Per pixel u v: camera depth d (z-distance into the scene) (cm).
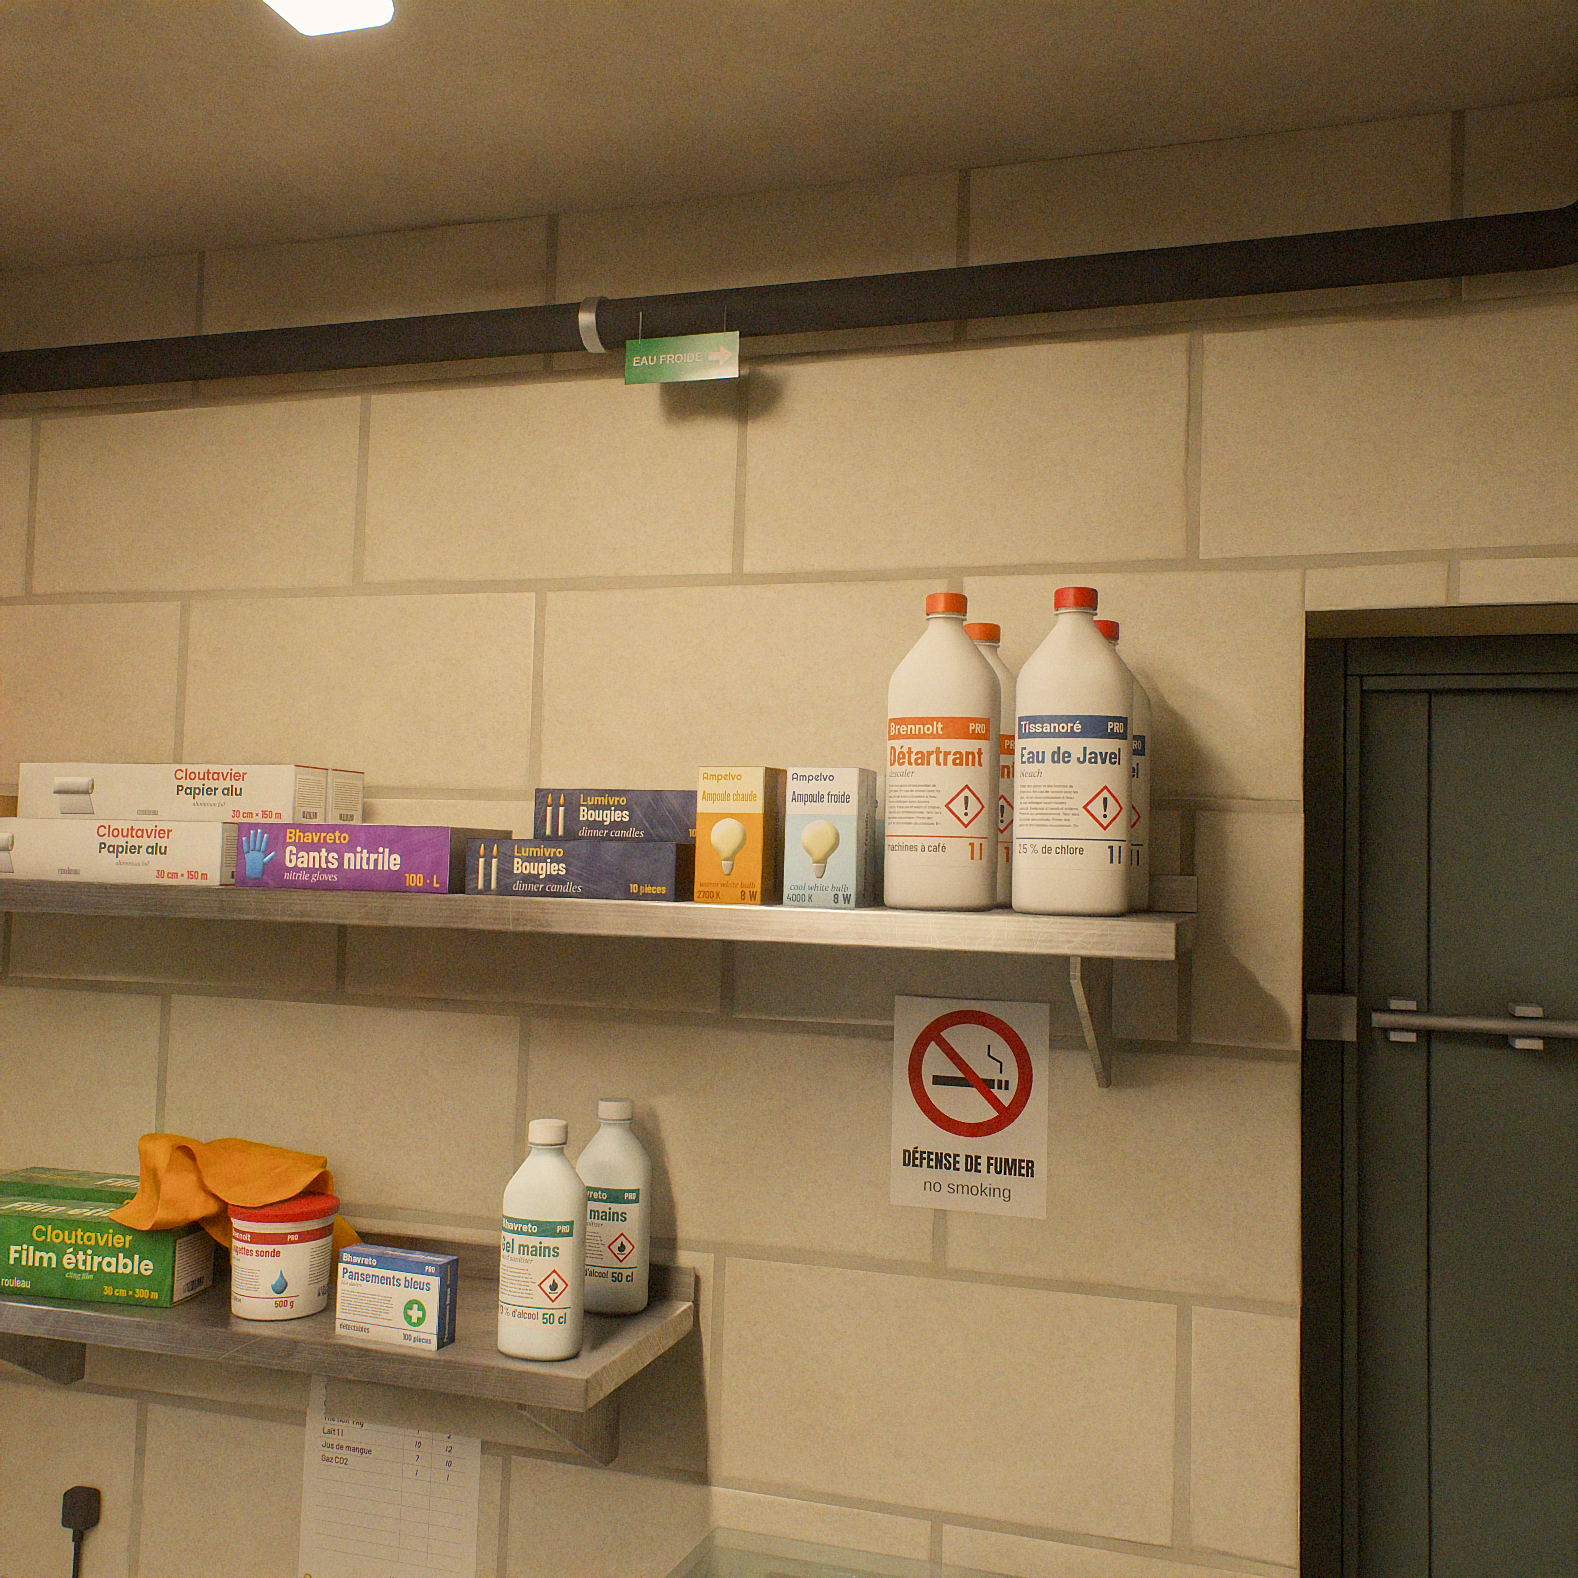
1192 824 144.2
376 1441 165.5
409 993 167.6
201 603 178.9
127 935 179.0
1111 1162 144.4
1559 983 151.7
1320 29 128.2
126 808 160.1
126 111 148.3
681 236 163.5
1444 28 127.8
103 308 185.5
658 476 162.6
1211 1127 141.9
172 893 143.0
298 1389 168.7
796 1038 154.3
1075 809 120.3
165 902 143.2
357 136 151.7
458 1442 162.6
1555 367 137.2
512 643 166.5
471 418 169.7
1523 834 153.4
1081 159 151.1
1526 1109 151.9
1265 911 141.6
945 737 124.7
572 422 166.0
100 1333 145.9
